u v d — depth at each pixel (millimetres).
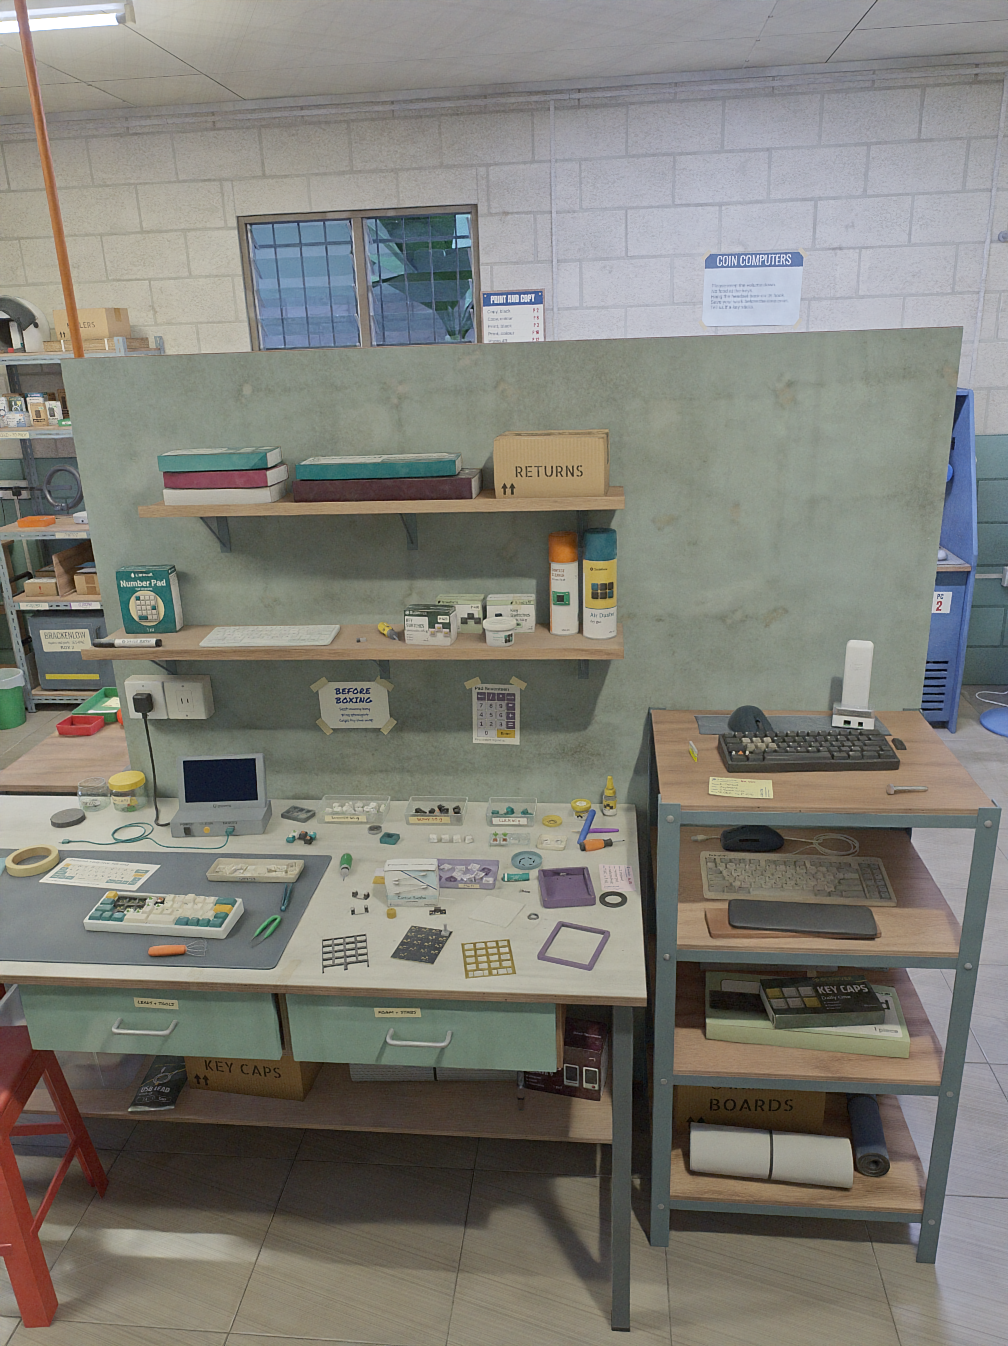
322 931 1713
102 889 1865
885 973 2058
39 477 4965
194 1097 2142
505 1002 1559
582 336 4482
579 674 2041
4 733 4686
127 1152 2232
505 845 1976
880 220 4207
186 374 1922
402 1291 1885
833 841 2044
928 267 4247
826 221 4229
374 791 2184
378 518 1979
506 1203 2066
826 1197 1897
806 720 1955
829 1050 1844
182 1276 1931
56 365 4768
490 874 1869
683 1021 1939
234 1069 2123
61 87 3962
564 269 4397
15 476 4976
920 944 1700
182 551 2044
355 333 6169
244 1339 1805
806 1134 1939
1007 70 3974
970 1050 2446
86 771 2391
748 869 1919
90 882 1890
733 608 1966
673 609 1979
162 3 3025
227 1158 2206
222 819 2048
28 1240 1811
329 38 3442
